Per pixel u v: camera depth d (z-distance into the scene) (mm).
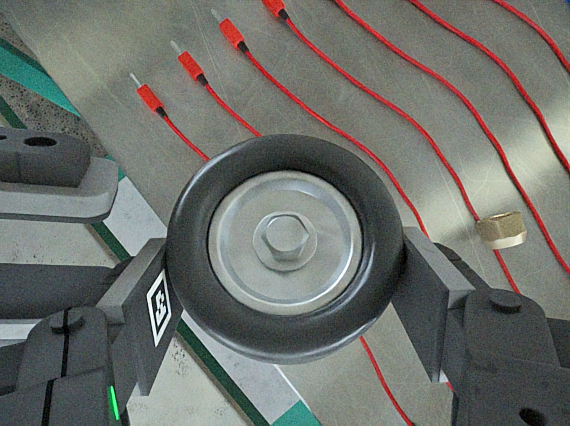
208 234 100
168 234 96
